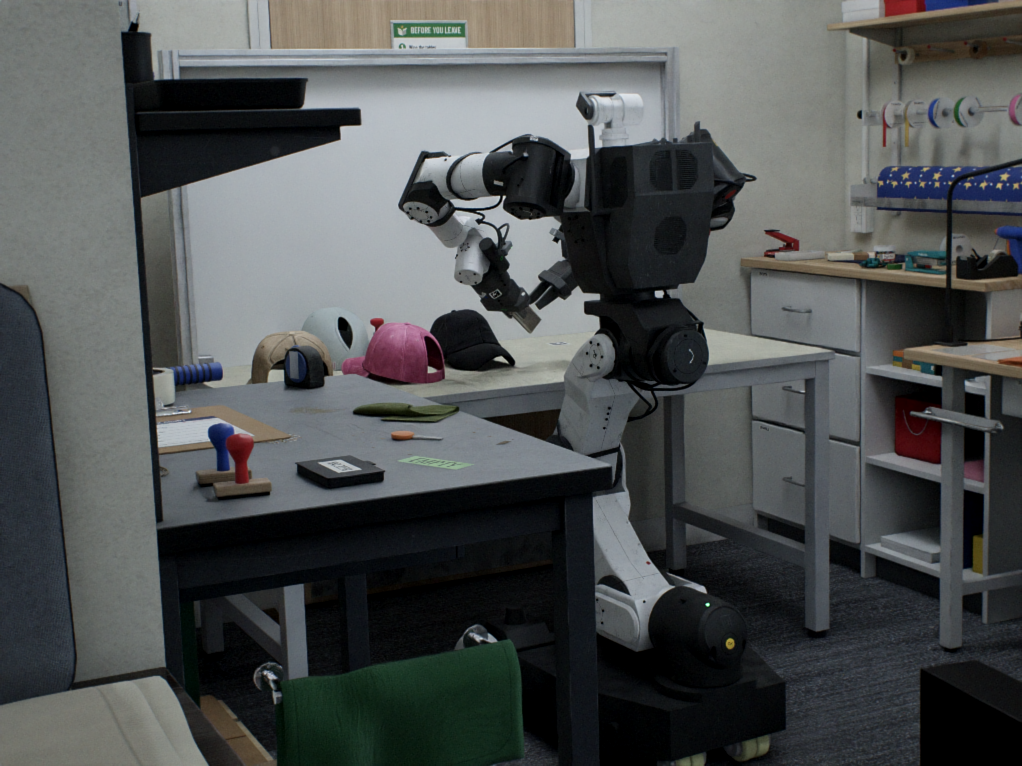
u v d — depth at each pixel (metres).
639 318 3.171
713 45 4.753
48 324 1.423
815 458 3.924
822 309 4.545
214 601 3.862
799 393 4.627
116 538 1.476
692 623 3.132
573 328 4.398
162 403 2.427
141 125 1.629
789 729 3.409
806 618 4.025
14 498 1.356
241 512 1.730
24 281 1.409
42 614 1.361
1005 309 3.965
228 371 3.886
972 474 4.167
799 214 4.971
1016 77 4.316
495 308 3.687
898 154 4.770
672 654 3.174
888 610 4.215
